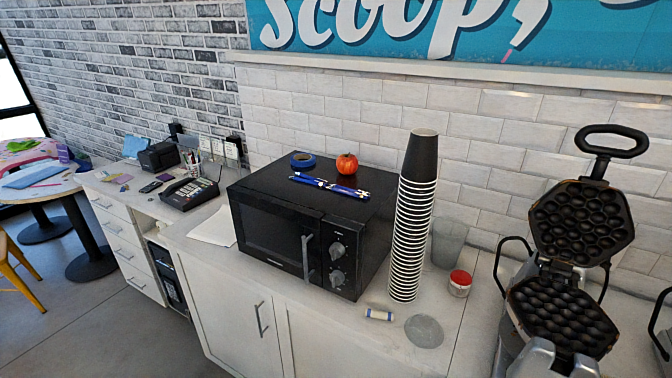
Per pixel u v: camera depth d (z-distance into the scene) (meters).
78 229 2.165
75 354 1.718
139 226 1.586
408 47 1.047
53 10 2.059
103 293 2.100
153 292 1.857
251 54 1.221
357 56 1.132
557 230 0.745
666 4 0.724
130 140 1.785
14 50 2.628
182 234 1.180
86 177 1.638
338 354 0.957
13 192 1.803
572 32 0.826
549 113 0.832
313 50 1.229
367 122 1.119
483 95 0.894
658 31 0.749
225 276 1.100
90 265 2.280
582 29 0.814
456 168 1.024
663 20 0.737
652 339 0.713
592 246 0.715
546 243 0.753
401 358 0.766
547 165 0.887
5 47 2.651
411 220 0.756
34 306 2.006
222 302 1.223
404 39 1.043
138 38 1.743
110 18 1.792
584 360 0.536
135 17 1.680
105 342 1.781
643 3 0.741
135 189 1.522
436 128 1.001
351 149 1.200
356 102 1.105
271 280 0.972
